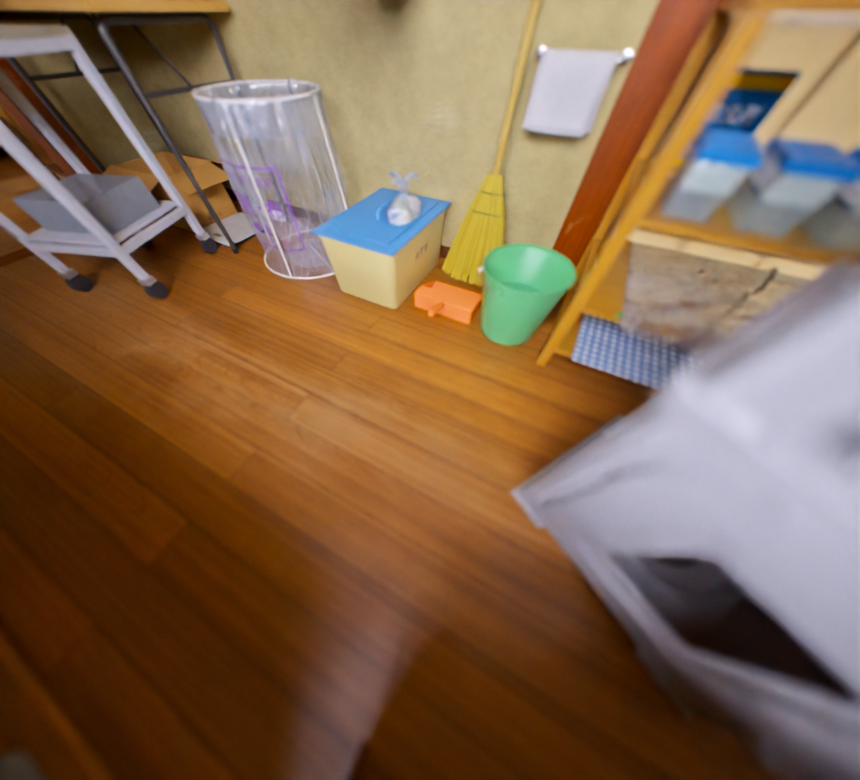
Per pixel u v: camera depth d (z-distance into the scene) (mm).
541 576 555
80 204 848
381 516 619
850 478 192
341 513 623
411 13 734
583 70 633
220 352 911
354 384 836
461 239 1023
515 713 447
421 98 860
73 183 944
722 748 427
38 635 500
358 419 765
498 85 760
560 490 463
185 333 963
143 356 899
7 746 382
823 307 176
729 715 358
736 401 217
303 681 467
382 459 697
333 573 557
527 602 531
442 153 947
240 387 828
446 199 1058
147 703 452
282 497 642
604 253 561
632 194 566
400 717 444
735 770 414
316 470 680
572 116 695
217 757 420
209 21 902
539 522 605
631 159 744
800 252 435
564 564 567
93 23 1108
